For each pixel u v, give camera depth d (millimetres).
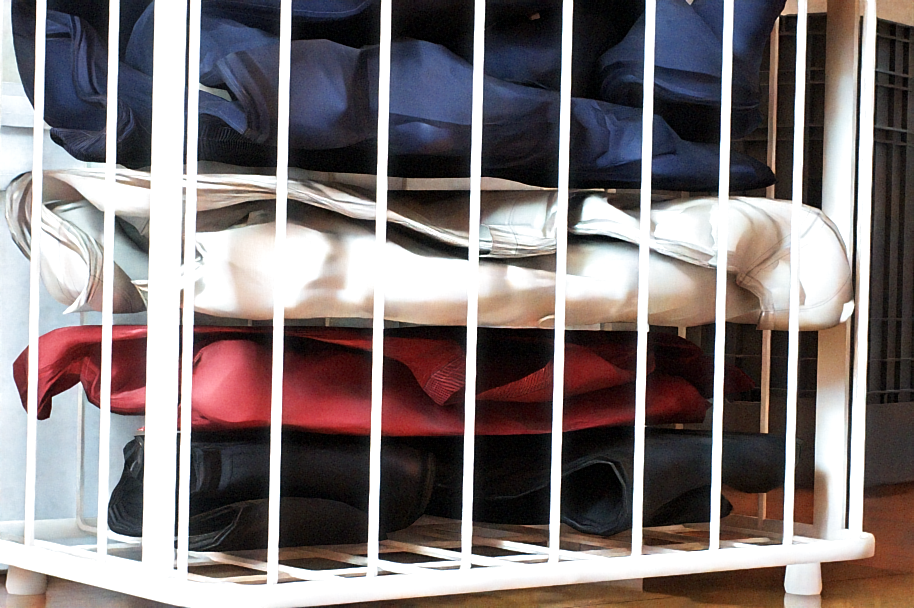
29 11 1119
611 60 1155
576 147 1137
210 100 1098
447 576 1008
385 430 1069
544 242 1081
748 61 1150
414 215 1116
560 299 1047
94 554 1067
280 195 951
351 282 1014
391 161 1140
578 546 1346
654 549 1146
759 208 1169
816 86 1806
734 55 1144
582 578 1058
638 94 1170
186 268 955
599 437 1175
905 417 1855
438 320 1052
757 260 1161
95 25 1168
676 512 1186
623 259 1112
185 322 956
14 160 1173
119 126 1065
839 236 1180
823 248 1175
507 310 1059
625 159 1140
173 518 965
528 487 1142
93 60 1089
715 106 1142
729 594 1187
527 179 1176
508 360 1181
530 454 1153
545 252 1077
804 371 1808
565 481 1162
